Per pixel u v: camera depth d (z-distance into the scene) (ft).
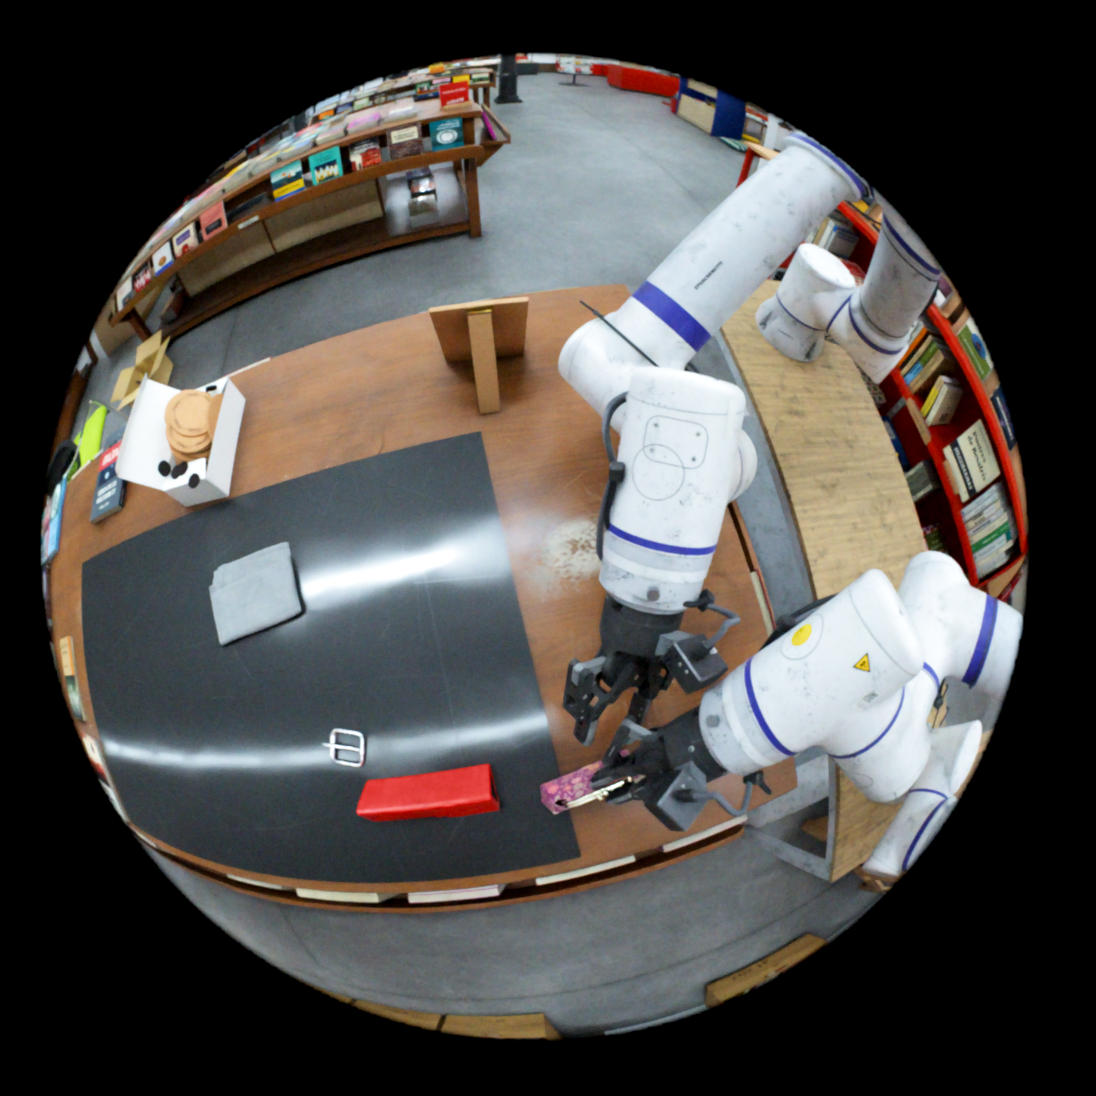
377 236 6.294
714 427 1.081
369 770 1.783
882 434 3.003
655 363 1.477
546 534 2.122
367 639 1.957
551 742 1.844
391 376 2.380
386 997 3.175
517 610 2.008
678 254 1.357
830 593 2.602
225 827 1.617
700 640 1.274
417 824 1.717
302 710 1.849
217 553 2.058
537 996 3.392
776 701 1.007
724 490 1.173
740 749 1.077
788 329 2.989
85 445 3.881
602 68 13.110
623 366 1.533
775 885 3.875
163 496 2.167
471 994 3.374
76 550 2.043
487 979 3.506
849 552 2.687
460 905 2.097
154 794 1.598
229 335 6.201
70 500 2.172
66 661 1.704
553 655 1.964
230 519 2.115
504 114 9.446
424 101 4.482
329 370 2.402
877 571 0.931
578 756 1.836
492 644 1.964
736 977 3.022
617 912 3.887
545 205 7.148
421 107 4.273
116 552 2.042
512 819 1.738
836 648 0.911
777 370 3.121
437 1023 2.641
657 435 1.122
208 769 1.714
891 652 0.801
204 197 3.557
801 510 2.769
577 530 2.128
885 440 2.987
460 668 1.931
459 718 1.867
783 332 3.034
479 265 6.507
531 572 2.069
